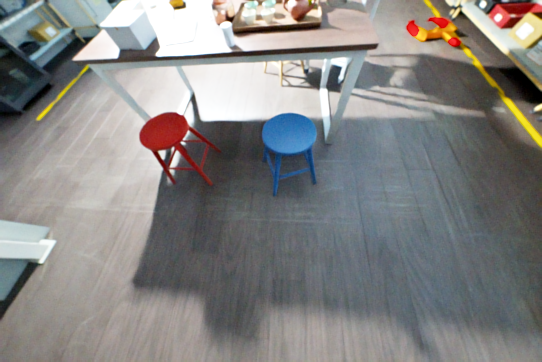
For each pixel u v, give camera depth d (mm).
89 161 1529
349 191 1189
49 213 1318
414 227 1047
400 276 940
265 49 764
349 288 935
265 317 909
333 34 771
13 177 1520
